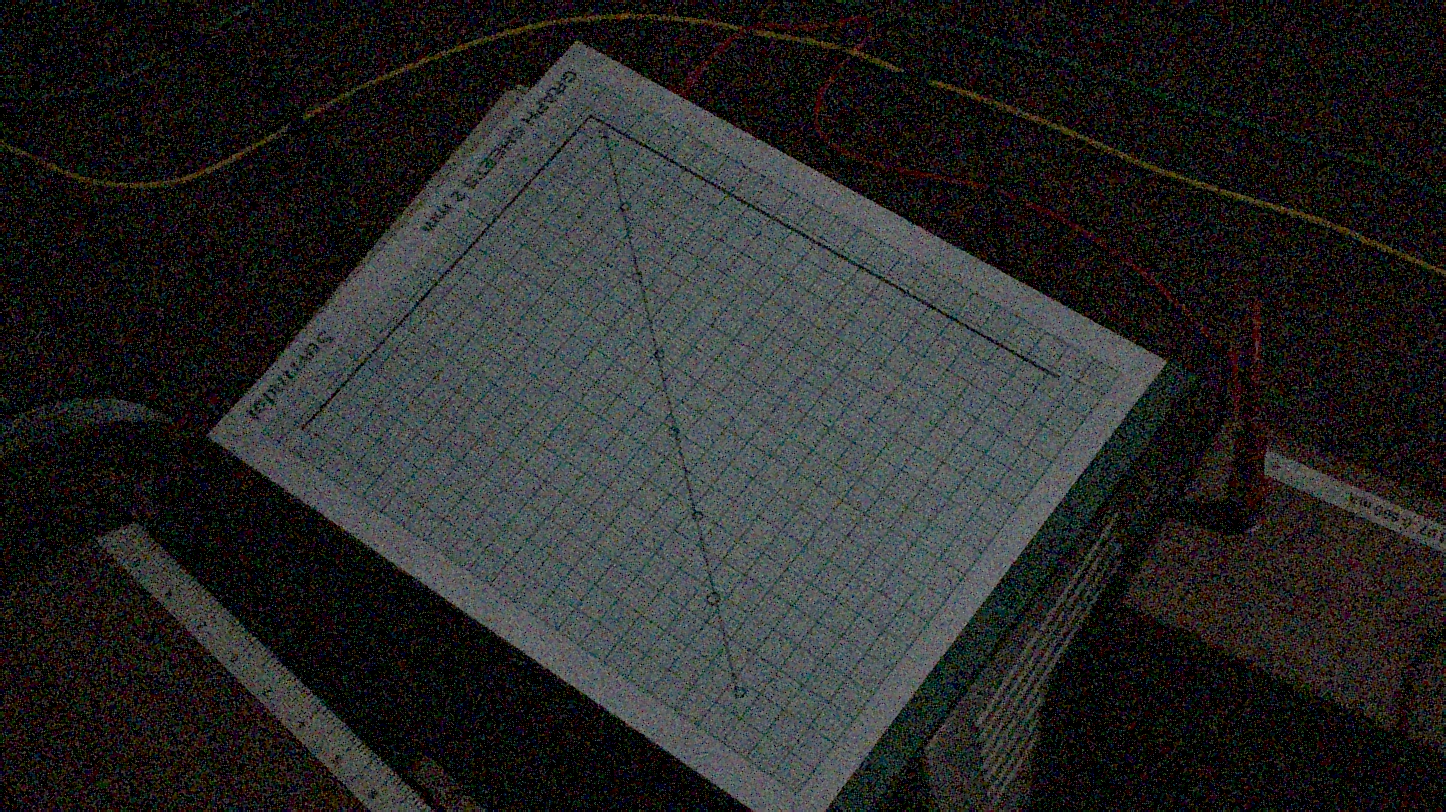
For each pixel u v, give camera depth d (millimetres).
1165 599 804
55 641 927
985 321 864
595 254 902
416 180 1152
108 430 877
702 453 852
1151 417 834
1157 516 1008
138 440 892
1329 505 813
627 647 817
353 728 978
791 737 792
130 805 888
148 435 895
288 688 903
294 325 1118
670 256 897
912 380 855
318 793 880
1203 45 1129
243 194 1162
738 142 919
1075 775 956
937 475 834
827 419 852
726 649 812
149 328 1129
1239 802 879
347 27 1207
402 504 858
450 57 1188
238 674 909
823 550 826
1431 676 778
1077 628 877
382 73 1188
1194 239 1075
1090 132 1113
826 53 1157
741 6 1179
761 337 873
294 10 1217
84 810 889
